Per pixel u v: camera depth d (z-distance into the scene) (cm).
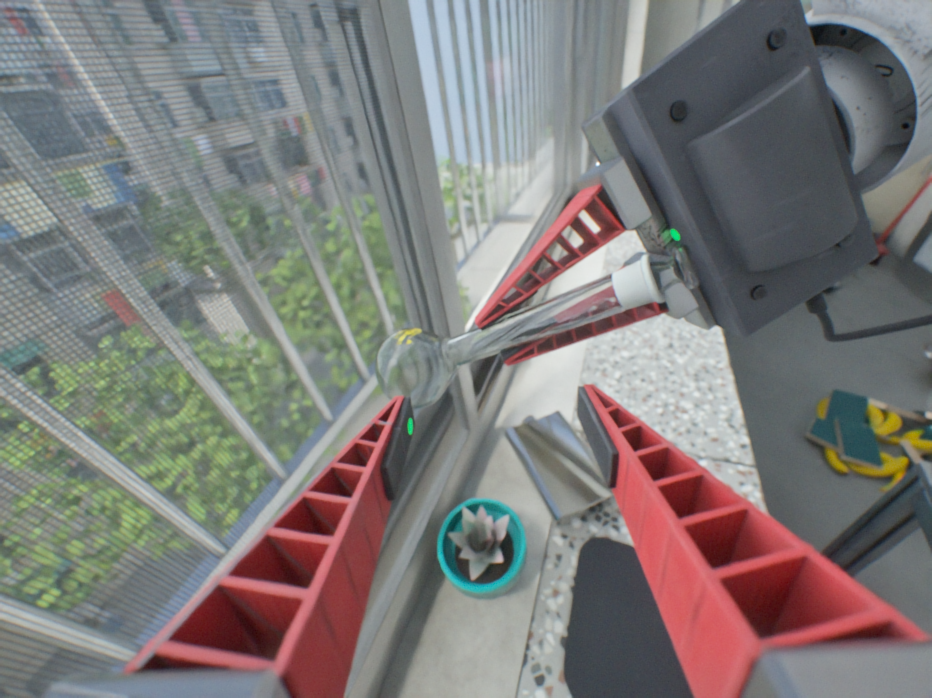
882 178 14.2
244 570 6.2
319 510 7.6
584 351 62.7
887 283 222.1
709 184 13.1
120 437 11.9
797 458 141.0
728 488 6.8
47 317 10.1
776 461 141.0
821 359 179.8
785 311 15.1
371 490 8.0
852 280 228.9
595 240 15.5
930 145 12.9
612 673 29.9
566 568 36.7
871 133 12.9
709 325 16.9
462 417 41.5
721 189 12.8
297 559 6.8
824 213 12.1
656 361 58.6
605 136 14.3
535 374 59.7
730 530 6.5
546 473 42.1
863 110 12.6
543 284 15.9
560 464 43.2
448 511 40.7
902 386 161.5
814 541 118.1
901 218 243.2
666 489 7.2
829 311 207.9
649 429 8.9
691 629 5.7
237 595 5.8
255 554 6.4
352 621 6.6
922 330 187.2
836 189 11.9
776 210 12.3
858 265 14.6
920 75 11.5
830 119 12.8
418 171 25.8
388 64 21.6
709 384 53.5
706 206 13.5
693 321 17.7
